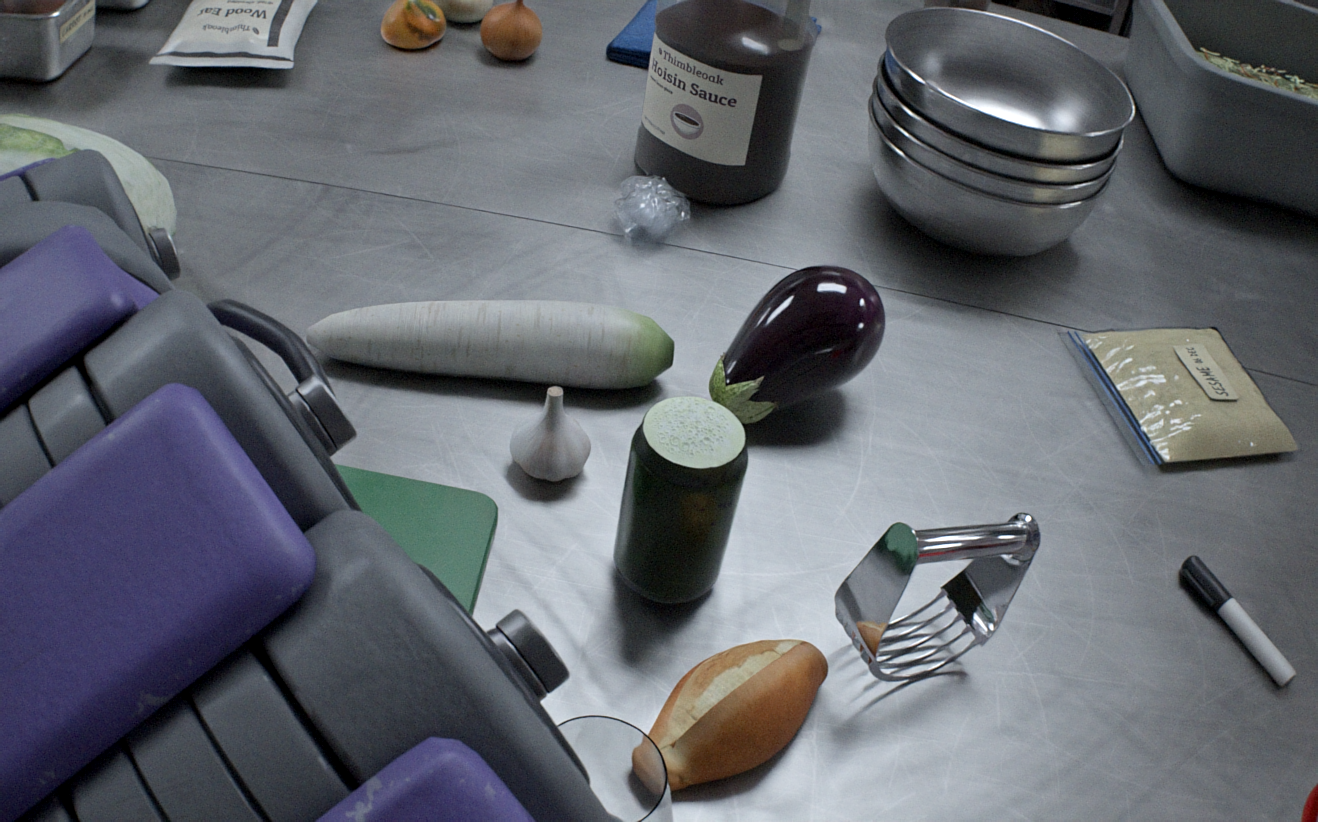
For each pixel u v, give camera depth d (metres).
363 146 1.264
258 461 0.209
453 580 0.847
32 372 0.220
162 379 0.210
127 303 0.229
